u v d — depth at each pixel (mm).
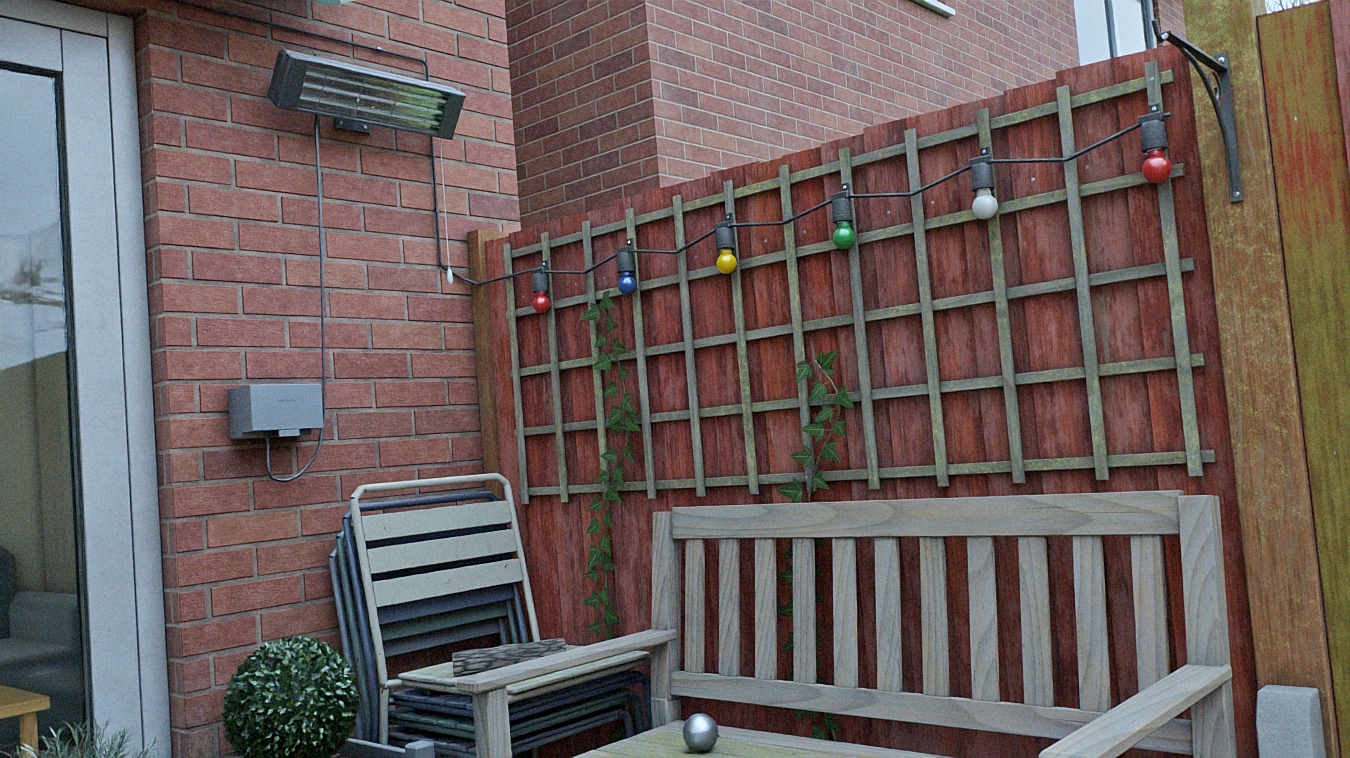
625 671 2562
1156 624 1799
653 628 2504
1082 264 1950
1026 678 1932
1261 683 1765
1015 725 1929
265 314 2632
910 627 2204
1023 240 2042
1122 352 1933
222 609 2484
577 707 2469
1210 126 1807
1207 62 1737
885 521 2151
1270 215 1750
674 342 2621
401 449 2870
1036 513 1951
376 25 2943
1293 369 1738
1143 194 1902
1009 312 2071
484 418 3049
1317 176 1731
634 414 2639
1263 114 1758
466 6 3175
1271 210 1749
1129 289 1927
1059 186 2008
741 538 2484
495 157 3200
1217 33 1799
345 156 2834
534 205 4809
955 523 2052
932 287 2167
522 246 2978
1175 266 1846
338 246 2793
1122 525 1849
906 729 2223
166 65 2513
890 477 2219
